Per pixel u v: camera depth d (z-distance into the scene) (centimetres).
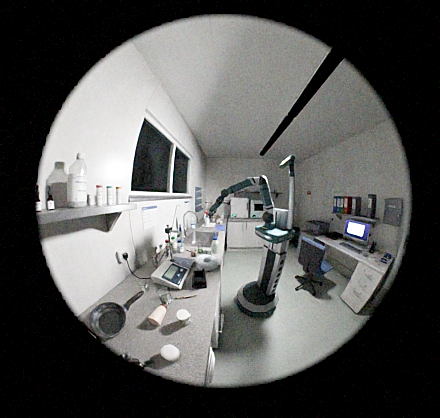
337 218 139.7
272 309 72.7
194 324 24.1
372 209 54.1
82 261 16.1
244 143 212.1
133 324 13.9
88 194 25.5
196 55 31.5
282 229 83.3
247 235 247.8
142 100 45.0
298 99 66.0
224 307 93.3
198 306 34.8
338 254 108.3
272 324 59.1
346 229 101.3
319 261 81.5
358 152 76.2
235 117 127.3
